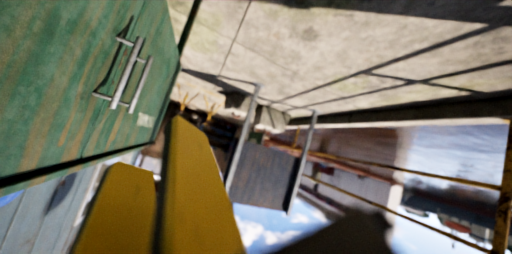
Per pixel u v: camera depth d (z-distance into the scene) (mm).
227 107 2939
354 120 2092
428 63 1018
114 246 57
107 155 454
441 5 704
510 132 1059
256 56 1528
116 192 68
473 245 1053
